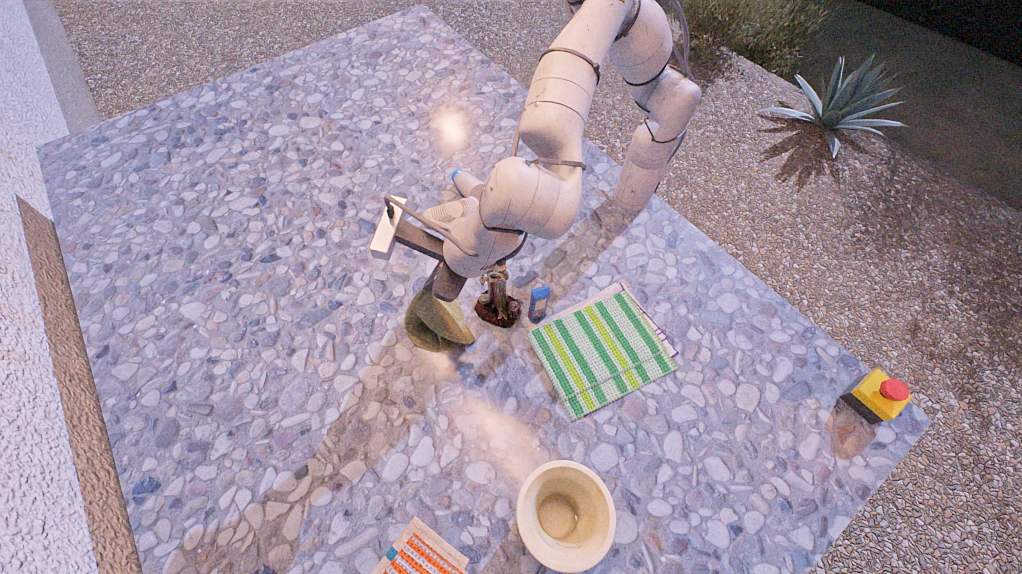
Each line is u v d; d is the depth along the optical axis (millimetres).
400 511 727
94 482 857
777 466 758
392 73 1350
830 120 2265
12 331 901
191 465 766
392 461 767
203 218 1056
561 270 971
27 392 841
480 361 862
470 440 785
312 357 869
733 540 702
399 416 807
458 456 771
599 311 902
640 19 589
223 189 1104
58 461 811
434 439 786
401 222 574
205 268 981
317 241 1017
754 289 942
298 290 949
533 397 824
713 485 744
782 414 804
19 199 1218
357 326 903
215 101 1286
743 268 970
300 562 690
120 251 1007
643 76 680
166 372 855
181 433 794
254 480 753
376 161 1152
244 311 923
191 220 1053
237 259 993
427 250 588
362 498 737
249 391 834
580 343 865
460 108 1261
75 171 1141
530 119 432
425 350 875
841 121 2323
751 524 713
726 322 902
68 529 745
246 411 814
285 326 905
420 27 1483
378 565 678
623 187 1016
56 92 2019
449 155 1162
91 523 794
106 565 770
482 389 833
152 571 686
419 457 770
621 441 782
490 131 1210
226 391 834
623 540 703
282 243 1015
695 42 2713
